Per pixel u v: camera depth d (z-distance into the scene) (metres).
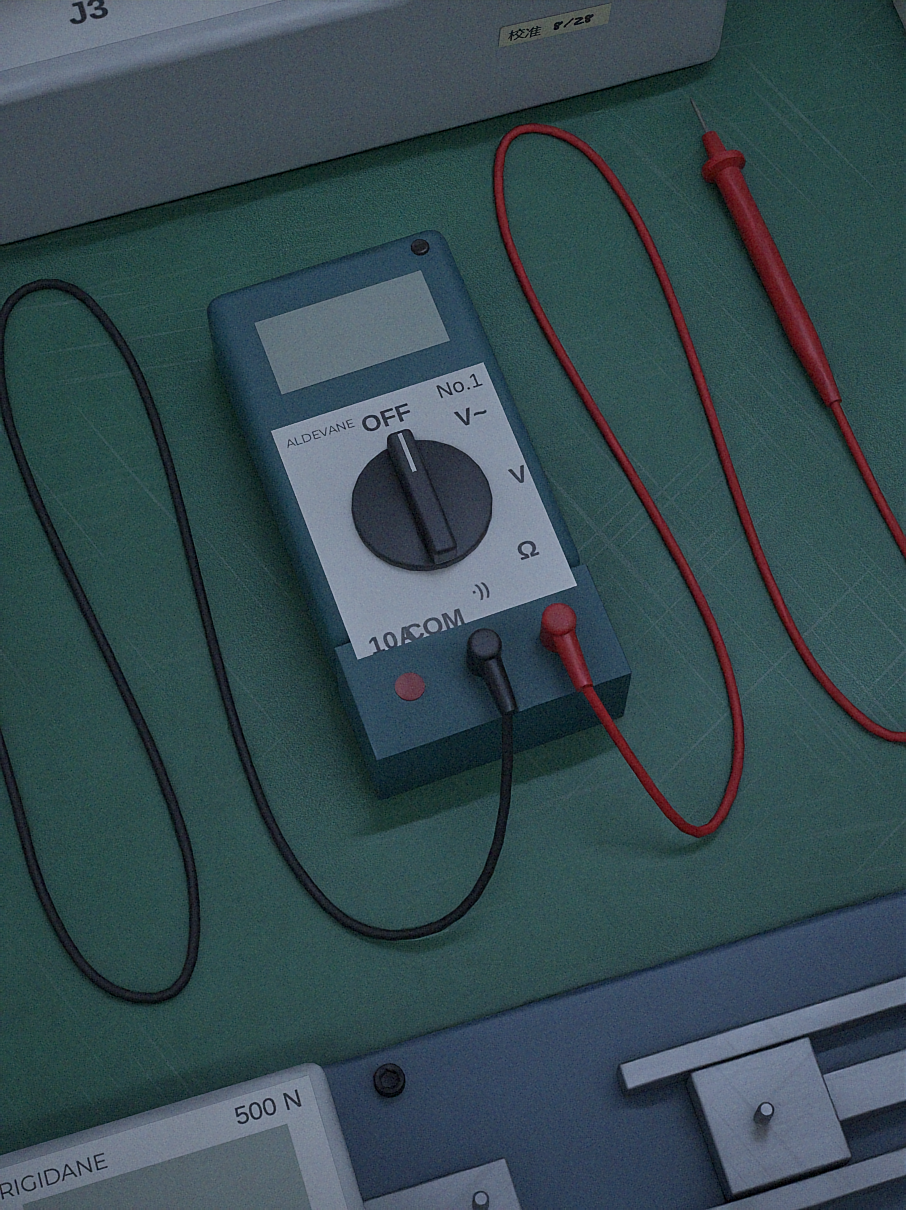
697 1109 0.807
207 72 0.887
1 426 0.927
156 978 0.848
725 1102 0.799
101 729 0.882
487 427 0.881
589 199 0.966
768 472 0.922
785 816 0.871
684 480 0.920
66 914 0.856
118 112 0.892
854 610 0.901
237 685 0.889
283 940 0.853
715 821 0.863
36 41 0.872
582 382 0.932
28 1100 0.832
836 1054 0.821
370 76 0.918
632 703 0.887
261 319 0.897
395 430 0.880
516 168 0.971
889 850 0.867
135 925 0.855
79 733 0.881
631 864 0.864
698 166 0.971
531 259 0.955
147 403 0.927
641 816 0.871
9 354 0.938
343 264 0.906
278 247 0.957
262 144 0.937
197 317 0.945
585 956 0.852
